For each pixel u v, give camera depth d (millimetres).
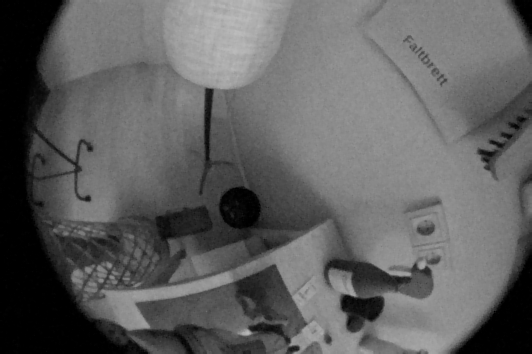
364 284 197
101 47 543
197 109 1162
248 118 844
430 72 157
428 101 172
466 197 131
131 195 638
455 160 152
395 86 227
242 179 1092
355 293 207
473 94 105
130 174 686
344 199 368
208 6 110
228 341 51
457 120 136
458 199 144
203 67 169
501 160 52
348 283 225
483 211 96
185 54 150
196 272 501
